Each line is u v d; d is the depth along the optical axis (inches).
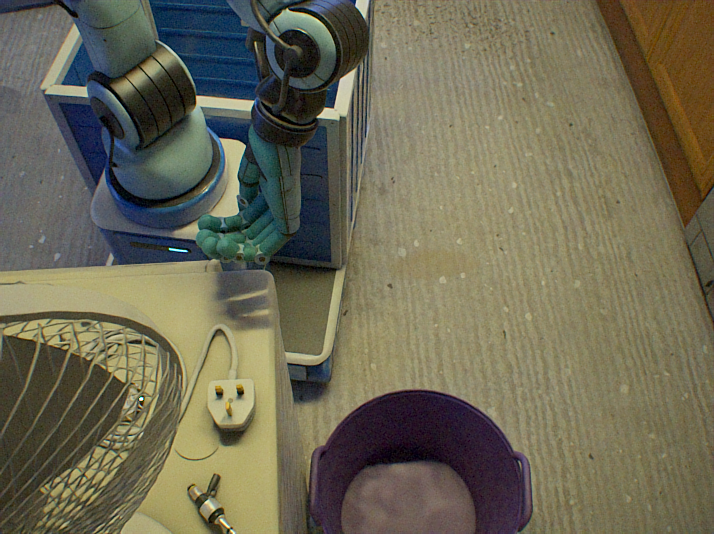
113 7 34.04
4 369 12.31
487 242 74.40
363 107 62.01
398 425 58.58
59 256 73.35
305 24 23.31
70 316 11.79
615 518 59.65
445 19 92.51
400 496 60.71
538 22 92.49
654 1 76.60
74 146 53.86
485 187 78.11
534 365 67.22
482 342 68.48
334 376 66.65
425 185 78.20
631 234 75.01
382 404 54.89
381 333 68.96
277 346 33.43
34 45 90.31
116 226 45.62
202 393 30.59
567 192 77.84
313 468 50.09
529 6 94.19
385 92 85.45
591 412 64.75
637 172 79.42
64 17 93.14
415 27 91.62
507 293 71.26
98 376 14.11
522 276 72.29
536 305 70.56
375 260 73.22
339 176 52.83
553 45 90.18
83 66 53.87
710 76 66.22
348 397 65.58
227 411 28.39
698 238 70.94
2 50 89.95
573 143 81.54
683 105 72.53
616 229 75.34
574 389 65.94
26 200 77.13
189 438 29.54
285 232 29.13
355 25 24.50
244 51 67.81
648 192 77.96
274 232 29.58
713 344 68.26
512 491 51.94
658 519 59.51
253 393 29.43
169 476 28.69
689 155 71.57
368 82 64.39
